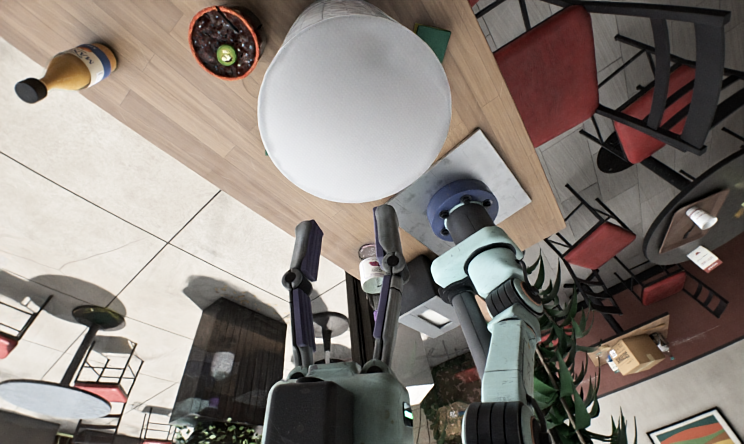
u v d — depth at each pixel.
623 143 1.445
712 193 1.344
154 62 0.452
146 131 0.522
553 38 0.776
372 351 1.073
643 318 3.045
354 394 0.104
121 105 0.485
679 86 1.241
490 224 0.617
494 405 0.276
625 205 2.448
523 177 0.718
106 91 0.467
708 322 2.673
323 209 0.701
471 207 0.656
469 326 0.575
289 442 0.081
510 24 1.414
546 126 0.955
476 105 0.578
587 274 3.123
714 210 1.424
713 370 2.471
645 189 2.348
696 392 2.471
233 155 0.579
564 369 1.181
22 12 0.373
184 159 0.569
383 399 0.100
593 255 2.045
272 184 0.636
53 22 0.390
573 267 2.985
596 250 2.008
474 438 0.257
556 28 0.763
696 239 1.566
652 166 1.811
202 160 0.577
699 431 2.311
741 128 2.042
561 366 1.183
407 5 0.451
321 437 0.080
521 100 0.881
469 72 0.533
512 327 0.418
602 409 2.855
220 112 0.521
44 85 0.320
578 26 0.762
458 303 0.618
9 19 0.374
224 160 0.583
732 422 2.206
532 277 2.995
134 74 0.458
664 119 1.347
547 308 1.688
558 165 2.055
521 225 0.836
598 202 2.311
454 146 0.634
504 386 0.310
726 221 1.531
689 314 2.805
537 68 0.821
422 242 0.811
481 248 0.566
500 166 0.673
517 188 0.725
